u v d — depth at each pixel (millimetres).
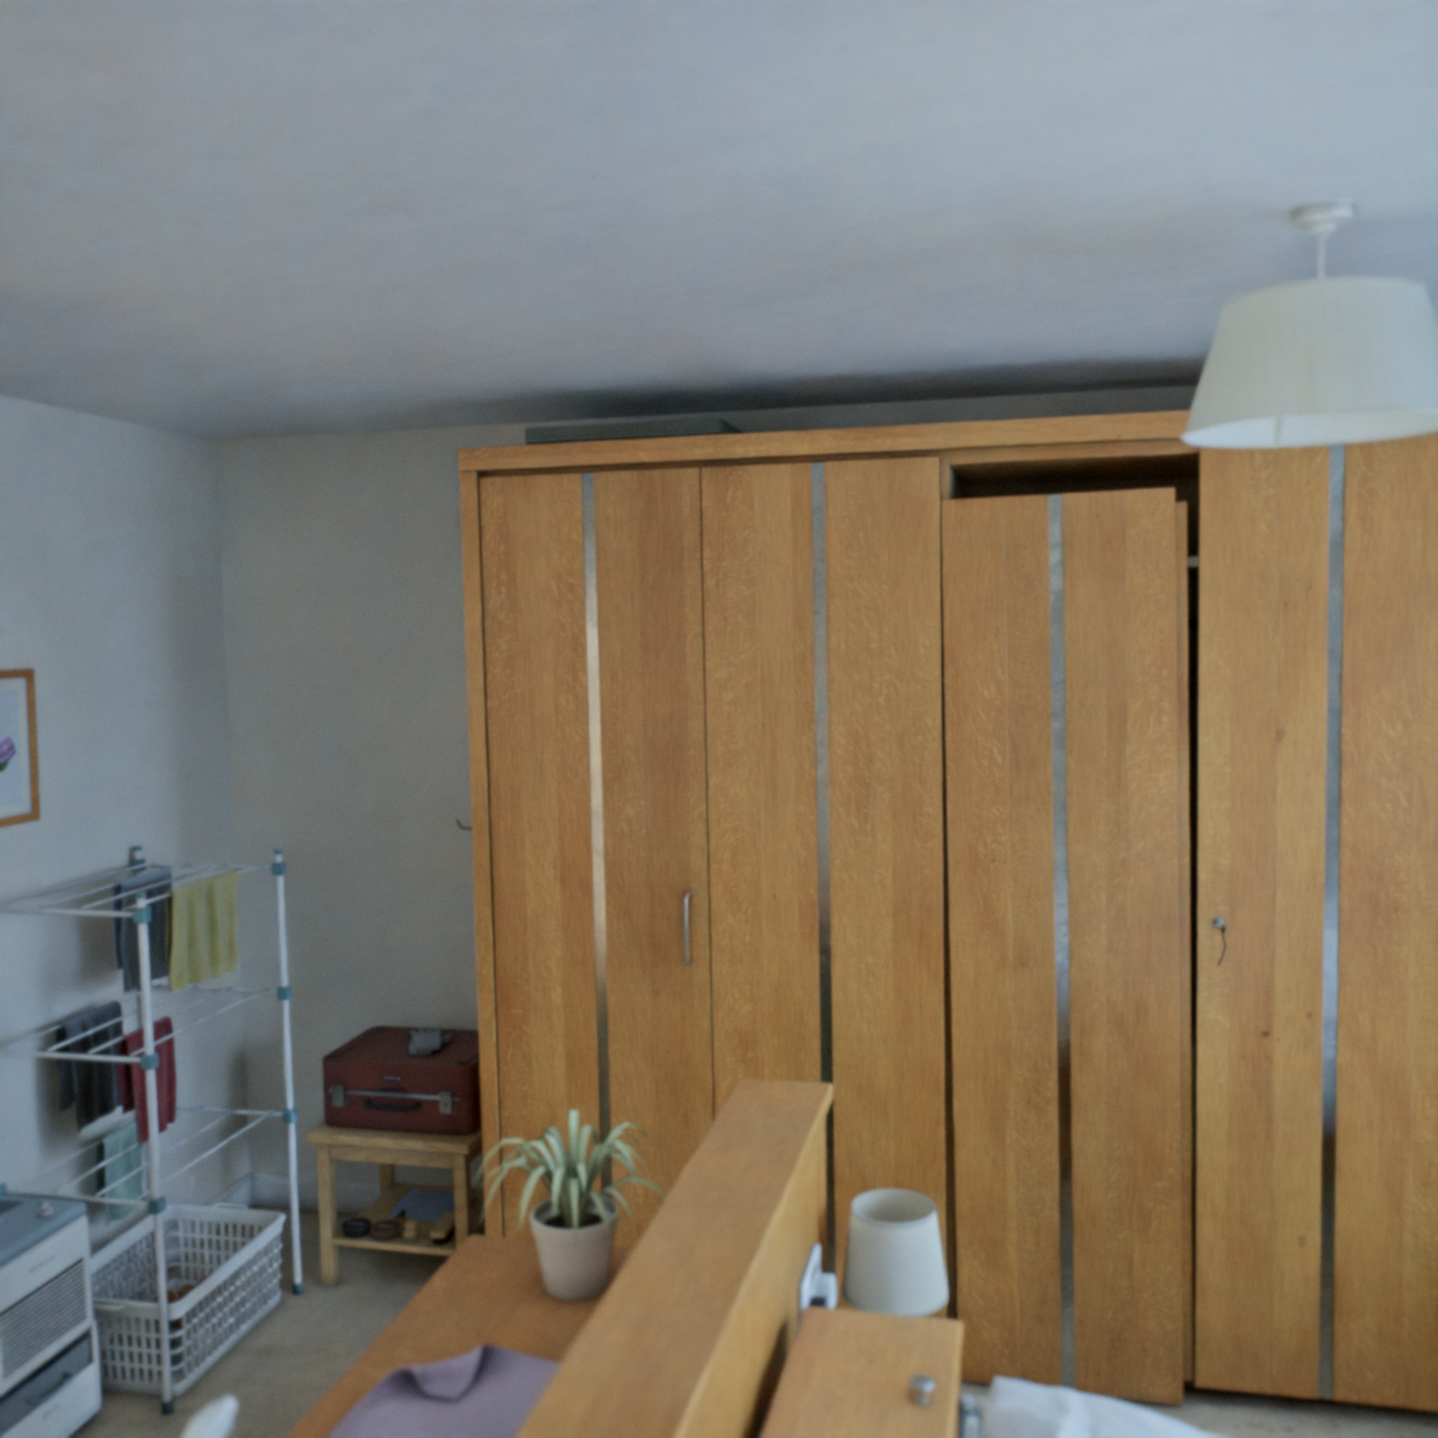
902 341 2891
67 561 3548
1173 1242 3100
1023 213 1980
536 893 3399
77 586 3585
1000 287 2428
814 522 3177
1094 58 1429
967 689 3121
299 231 1995
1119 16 1329
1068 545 3041
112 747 3718
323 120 1559
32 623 3424
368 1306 3683
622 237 2061
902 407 3715
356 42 1353
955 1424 1784
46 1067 3467
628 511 3271
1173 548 2985
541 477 3313
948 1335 1838
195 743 4085
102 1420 3177
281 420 3817
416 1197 4046
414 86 1466
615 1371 1419
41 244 2035
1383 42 1404
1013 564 3074
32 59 1377
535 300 2454
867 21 1329
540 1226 2055
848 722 3190
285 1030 3703
